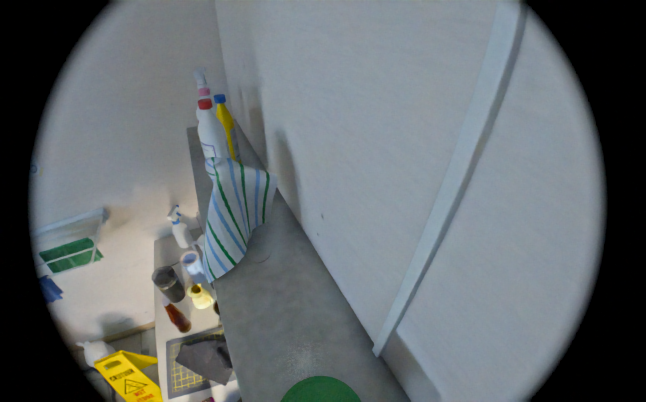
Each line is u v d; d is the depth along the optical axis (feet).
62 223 3.654
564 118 0.369
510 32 0.374
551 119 0.391
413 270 0.832
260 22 1.641
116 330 5.653
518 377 0.566
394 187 0.866
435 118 0.633
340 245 1.456
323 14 0.943
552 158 0.409
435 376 0.926
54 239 3.740
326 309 1.557
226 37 2.917
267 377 1.250
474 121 0.499
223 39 3.145
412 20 0.595
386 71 0.740
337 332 1.445
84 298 4.703
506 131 0.477
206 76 3.565
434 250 0.742
